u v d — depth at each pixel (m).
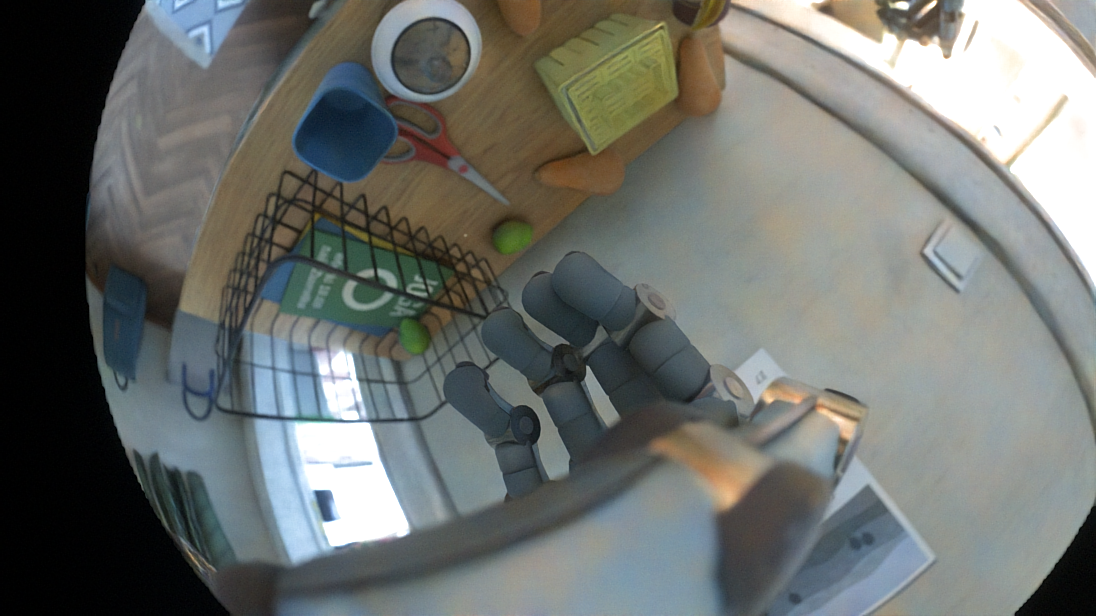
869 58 1.102
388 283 0.379
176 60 0.283
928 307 0.333
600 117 0.329
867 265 0.382
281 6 0.486
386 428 0.511
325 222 0.272
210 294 0.207
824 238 0.414
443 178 0.348
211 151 0.553
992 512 0.186
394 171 0.302
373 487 2.444
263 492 0.594
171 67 0.277
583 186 0.432
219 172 0.611
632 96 0.333
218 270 0.206
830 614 0.219
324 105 0.203
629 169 0.555
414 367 0.556
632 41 0.278
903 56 1.125
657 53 0.307
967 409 0.267
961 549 0.186
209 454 0.523
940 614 0.138
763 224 0.449
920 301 0.340
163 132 0.355
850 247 0.397
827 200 0.430
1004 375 0.256
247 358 0.874
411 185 0.327
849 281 0.384
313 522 0.655
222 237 0.196
